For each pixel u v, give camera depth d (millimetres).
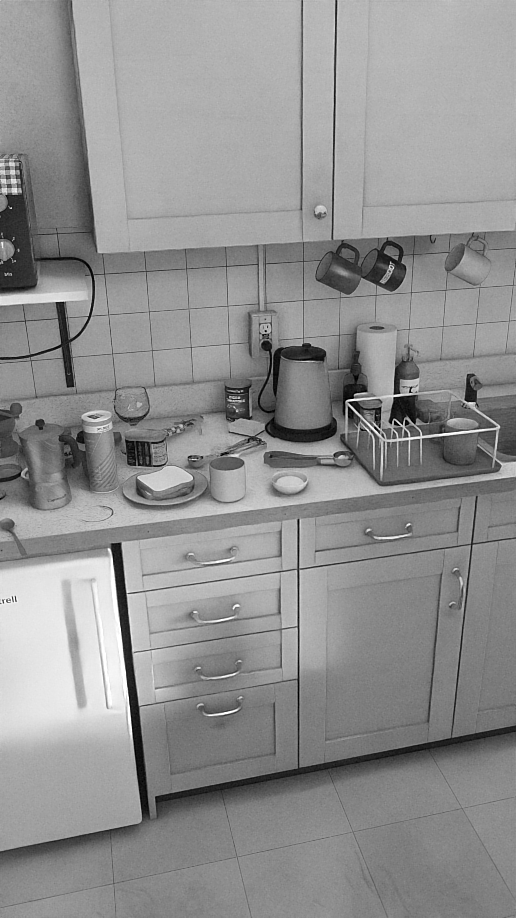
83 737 1842
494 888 1854
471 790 2121
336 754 2086
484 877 1881
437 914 1797
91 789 1910
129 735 1872
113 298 2068
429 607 1967
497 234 2242
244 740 2003
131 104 1614
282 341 2223
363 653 1977
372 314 2252
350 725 2066
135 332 2117
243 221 1752
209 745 1983
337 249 1975
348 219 1804
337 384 2293
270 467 1892
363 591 1899
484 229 1889
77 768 1874
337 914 1802
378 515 1811
